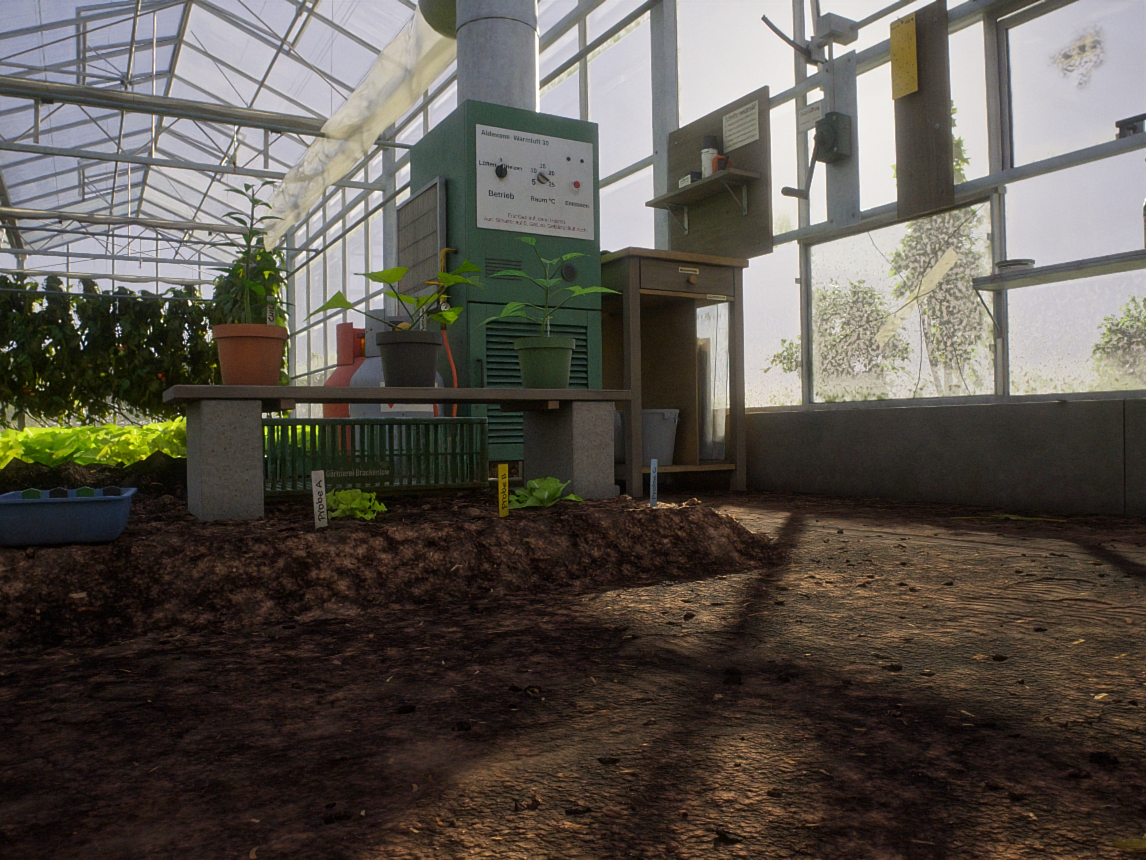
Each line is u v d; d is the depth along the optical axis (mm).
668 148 3837
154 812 529
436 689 797
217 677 838
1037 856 453
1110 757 578
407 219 3238
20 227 7824
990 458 2500
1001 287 2444
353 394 1539
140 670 860
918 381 2800
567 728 687
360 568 1209
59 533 1102
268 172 6838
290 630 1034
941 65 2593
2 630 958
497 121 2860
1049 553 1546
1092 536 1777
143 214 12822
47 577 1028
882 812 515
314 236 9573
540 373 1815
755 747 633
